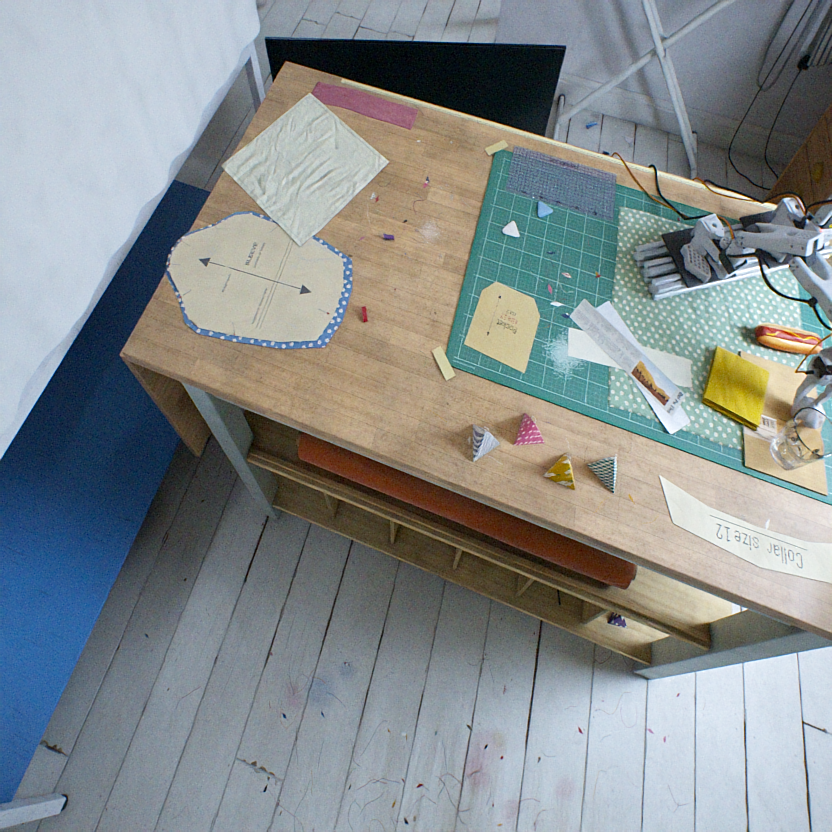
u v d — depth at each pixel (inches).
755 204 50.47
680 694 65.31
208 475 75.62
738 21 92.79
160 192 52.08
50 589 59.79
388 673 65.37
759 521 37.08
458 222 48.35
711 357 42.68
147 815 58.64
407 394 40.57
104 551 61.74
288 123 53.38
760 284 46.10
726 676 66.34
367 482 53.68
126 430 68.32
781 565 35.74
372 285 44.97
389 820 59.07
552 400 40.58
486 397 40.66
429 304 44.29
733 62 97.69
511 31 107.38
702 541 36.35
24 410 41.68
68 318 42.48
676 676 66.16
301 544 71.82
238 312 43.19
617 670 66.26
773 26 91.56
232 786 60.00
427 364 41.77
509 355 42.14
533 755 62.10
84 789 59.51
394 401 40.28
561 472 37.12
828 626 34.21
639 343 43.06
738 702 65.13
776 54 94.42
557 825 59.30
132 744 61.45
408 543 67.10
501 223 48.28
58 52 36.72
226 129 106.88
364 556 71.37
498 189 50.14
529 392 40.83
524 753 62.26
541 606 64.31
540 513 36.86
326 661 65.76
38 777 59.85
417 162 51.58
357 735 62.60
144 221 50.70
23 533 62.36
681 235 46.32
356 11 126.00
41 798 55.37
